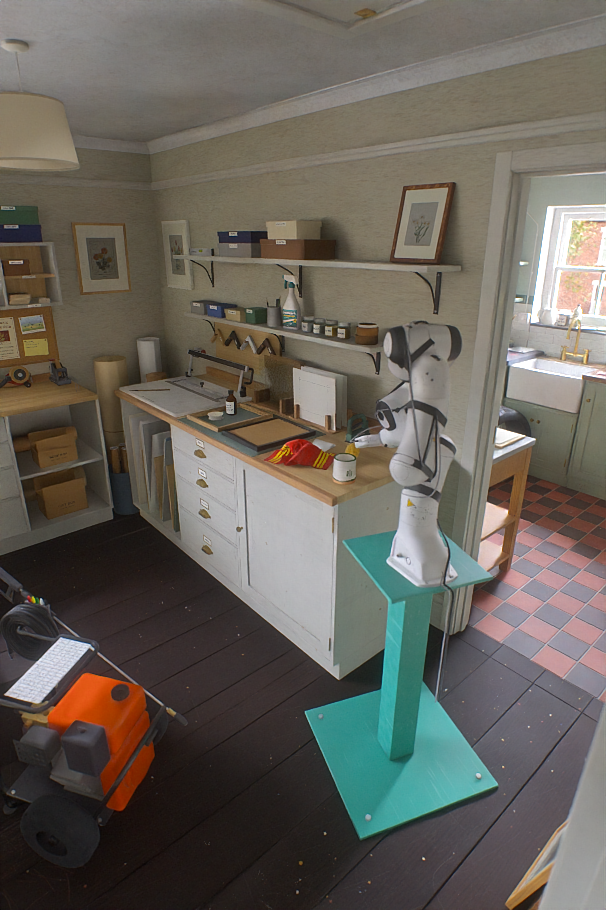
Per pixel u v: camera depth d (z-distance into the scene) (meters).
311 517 2.084
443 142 1.958
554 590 2.864
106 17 1.509
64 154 1.765
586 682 2.254
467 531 2.332
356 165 2.307
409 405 1.439
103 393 3.627
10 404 3.036
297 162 2.542
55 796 1.531
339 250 2.504
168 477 3.103
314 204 2.553
